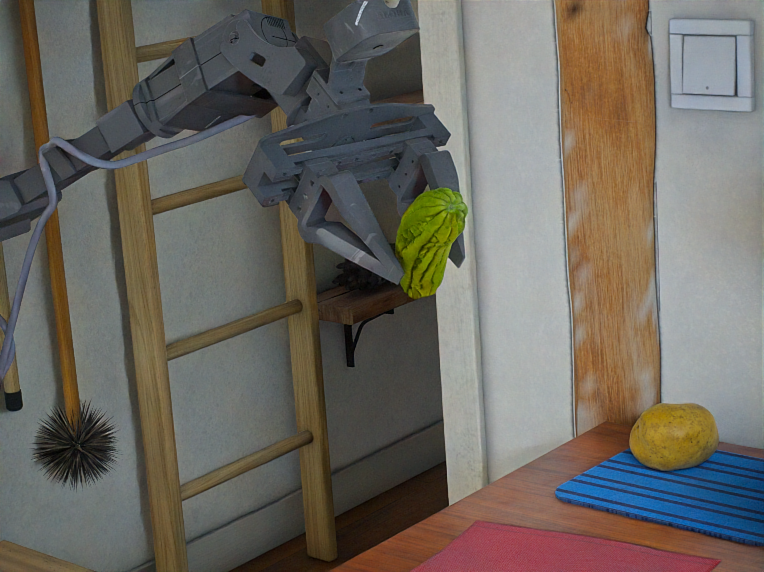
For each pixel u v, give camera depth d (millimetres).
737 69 1611
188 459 3267
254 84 1271
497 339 1868
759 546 1450
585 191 1750
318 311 3413
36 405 2974
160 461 3025
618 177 1722
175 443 3025
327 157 1171
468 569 1444
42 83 2777
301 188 1162
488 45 1787
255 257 3349
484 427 1901
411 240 1101
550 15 1733
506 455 1897
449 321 1884
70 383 2888
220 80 1243
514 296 1840
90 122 3000
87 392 3059
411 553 1484
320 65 1202
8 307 2770
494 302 1859
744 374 1691
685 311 1716
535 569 1435
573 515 1540
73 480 3056
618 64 1693
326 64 1201
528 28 1752
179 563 3063
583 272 1774
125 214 2934
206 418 3292
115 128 1299
